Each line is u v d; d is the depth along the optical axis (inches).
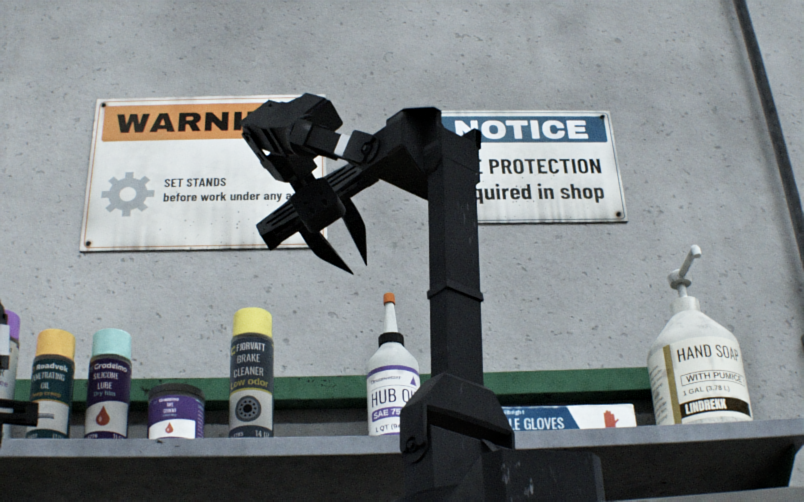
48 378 70.63
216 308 85.30
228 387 80.17
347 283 86.81
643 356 84.74
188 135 92.78
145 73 96.01
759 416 82.62
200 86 95.51
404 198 90.77
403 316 85.62
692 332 74.61
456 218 42.27
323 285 86.64
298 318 85.18
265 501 72.88
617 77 97.81
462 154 43.80
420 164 43.32
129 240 87.69
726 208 91.60
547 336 85.27
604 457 69.57
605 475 72.00
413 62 97.63
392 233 89.14
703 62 99.17
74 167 91.02
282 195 90.26
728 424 69.14
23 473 68.18
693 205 91.60
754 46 97.39
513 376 81.49
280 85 95.85
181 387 70.76
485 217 90.01
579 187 91.78
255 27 98.93
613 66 98.40
